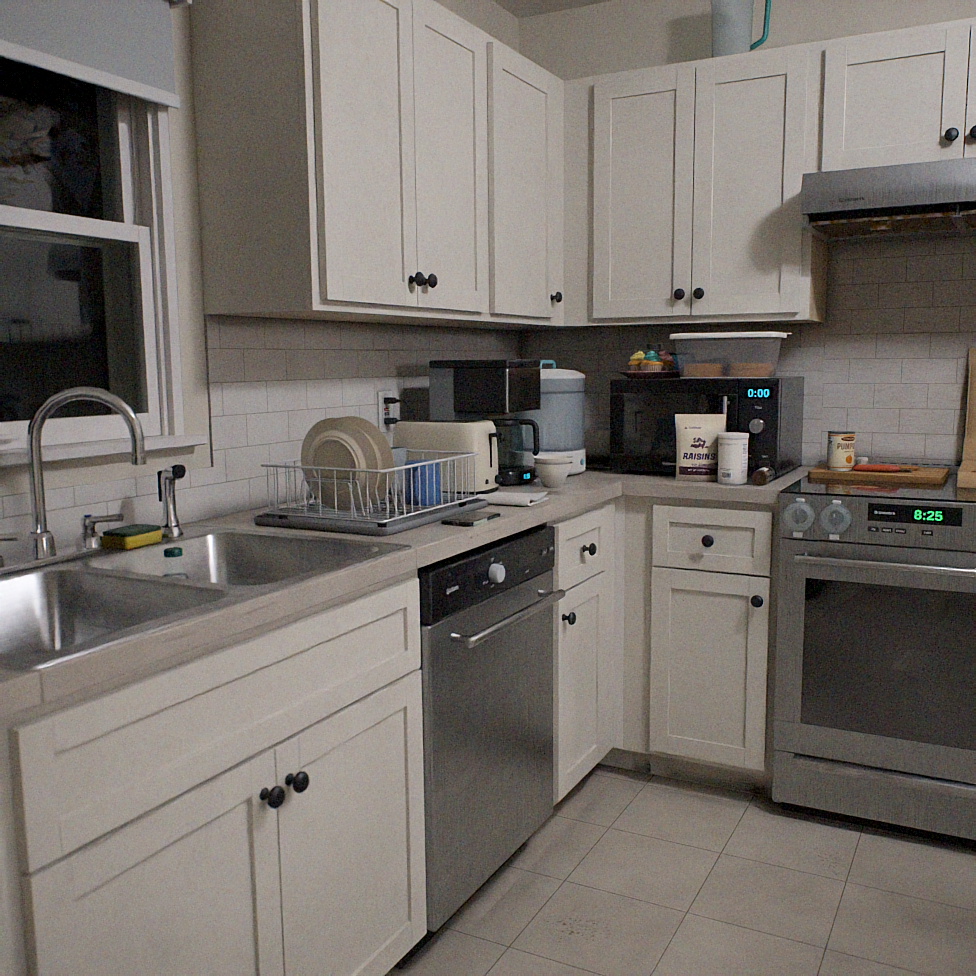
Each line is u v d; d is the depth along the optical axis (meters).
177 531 1.956
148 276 2.054
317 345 2.509
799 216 2.757
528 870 2.429
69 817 1.173
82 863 1.192
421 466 2.170
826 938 2.132
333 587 1.599
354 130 2.089
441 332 3.054
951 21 2.541
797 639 2.593
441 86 2.392
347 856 1.708
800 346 3.101
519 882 2.373
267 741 1.490
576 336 3.454
